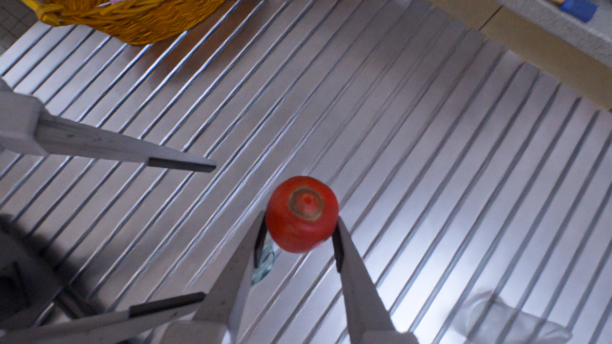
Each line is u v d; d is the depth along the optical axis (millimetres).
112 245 368
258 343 341
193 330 62
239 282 82
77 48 436
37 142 83
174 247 366
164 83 420
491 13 495
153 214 376
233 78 415
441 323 343
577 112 397
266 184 383
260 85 412
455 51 419
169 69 420
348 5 438
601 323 343
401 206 378
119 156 103
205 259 363
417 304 348
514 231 364
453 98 404
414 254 360
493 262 357
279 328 345
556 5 399
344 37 427
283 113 403
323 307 349
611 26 391
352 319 82
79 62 425
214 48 426
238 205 376
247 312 349
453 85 421
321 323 350
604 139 388
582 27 395
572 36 414
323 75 414
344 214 372
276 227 98
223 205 387
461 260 358
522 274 353
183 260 364
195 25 443
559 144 387
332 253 362
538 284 350
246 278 91
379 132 395
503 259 357
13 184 387
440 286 354
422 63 416
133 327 88
